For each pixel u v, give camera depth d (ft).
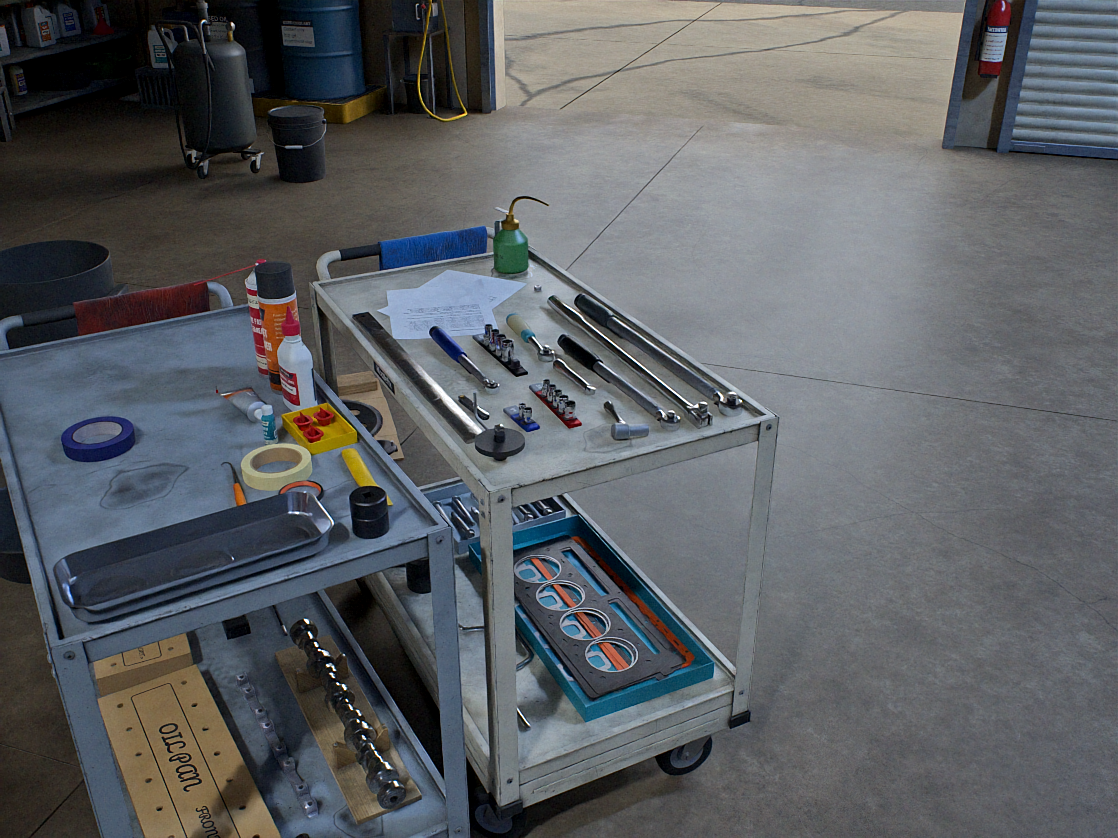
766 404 12.450
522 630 7.601
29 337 11.056
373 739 6.502
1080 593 9.351
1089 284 15.743
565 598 7.926
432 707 8.140
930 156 21.977
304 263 16.550
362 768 6.471
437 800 6.306
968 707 8.134
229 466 5.781
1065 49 21.145
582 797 7.379
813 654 8.661
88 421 6.048
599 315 7.348
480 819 7.011
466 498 9.151
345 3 24.099
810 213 18.695
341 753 6.428
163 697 6.849
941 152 22.251
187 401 6.443
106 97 26.985
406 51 25.505
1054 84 21.474
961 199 19.398
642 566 9.702
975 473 11.104
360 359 13.527
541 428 6.145
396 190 19.928
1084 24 20.860
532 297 7.880
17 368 6.843
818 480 10.987
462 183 20.321
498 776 6.396
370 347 7.022
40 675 8.455
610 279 15.942
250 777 6.268
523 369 6.769
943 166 21.317
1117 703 8.169
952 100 22.080
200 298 7.745
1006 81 21.903
